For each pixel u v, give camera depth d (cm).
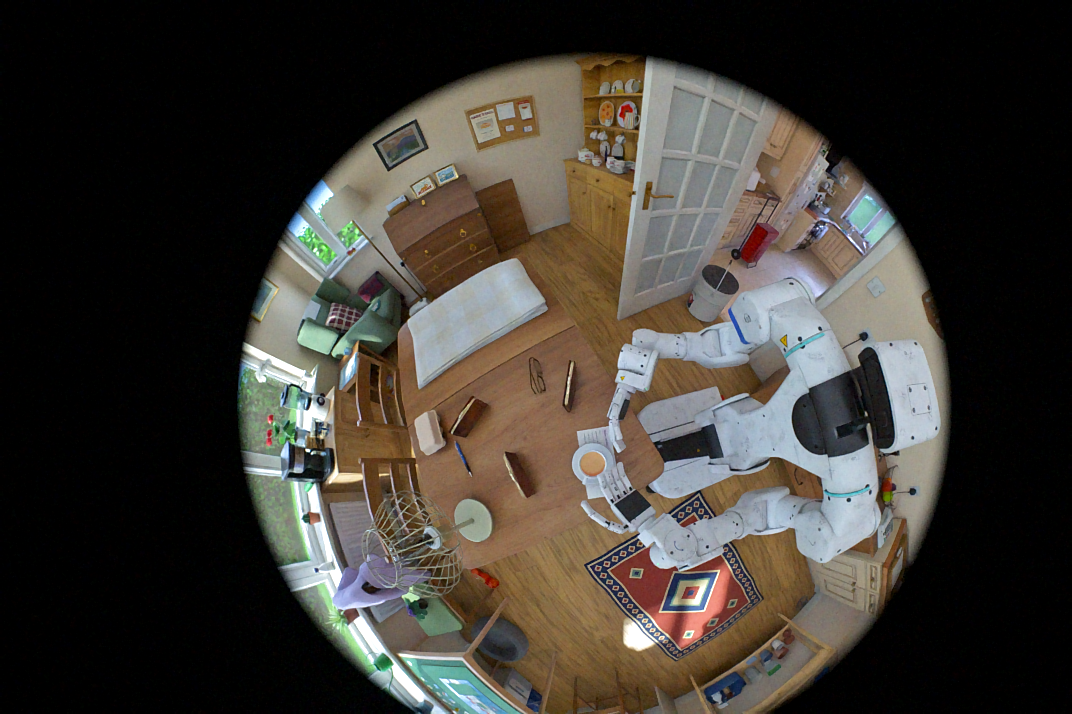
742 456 44.8
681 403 103.0
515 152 96.7
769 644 65.1
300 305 58.2
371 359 65.1
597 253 184.3
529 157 107.4
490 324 71.1
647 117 26.9
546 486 58.6
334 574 38.5
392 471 58.7
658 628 96.8
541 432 62.7
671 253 108.7
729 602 99.2
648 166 48.5
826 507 18.6
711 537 36.0
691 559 31.4
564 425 63.3
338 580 37.9
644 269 116.1
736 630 89.3
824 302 65.9
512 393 66.1
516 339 71.4
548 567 113.6
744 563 108.7
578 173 121.1
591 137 92.7
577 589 109.1
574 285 171.3
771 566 105.0
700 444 67.8
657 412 101.9
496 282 75.4
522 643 85.5
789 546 108.1
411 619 66.2
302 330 55.9
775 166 84.5
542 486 58.6
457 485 58.1
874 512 12.3
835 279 208.5
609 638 96.0
